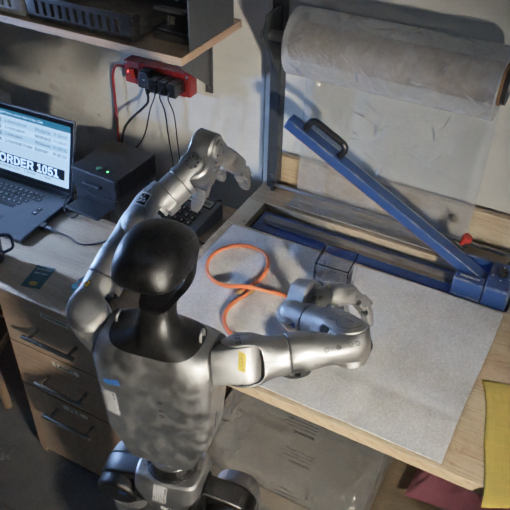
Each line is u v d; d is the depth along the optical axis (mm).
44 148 2021
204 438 1166
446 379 1363
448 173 1691
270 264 1631
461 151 1643
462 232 1722
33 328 1809
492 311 1519
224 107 1907
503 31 1448
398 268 1654
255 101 1846
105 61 2021
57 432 2092
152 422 1162
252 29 1730
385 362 1396
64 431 2065
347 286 1320
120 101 2081
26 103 2289
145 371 1084
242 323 1472
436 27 1510
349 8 1580
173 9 1563
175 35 1595
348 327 1129
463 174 1673
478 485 1185
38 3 1663
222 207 1970
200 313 1497
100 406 1870
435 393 1333
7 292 1745
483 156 1623
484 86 1363
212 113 1938
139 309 1068
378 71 1417
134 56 1952
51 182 2051
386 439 1250
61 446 2134
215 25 1624
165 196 1194
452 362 1399
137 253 969
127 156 1970
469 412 1305
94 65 2051
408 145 1701
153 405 1126
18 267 1815
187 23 1620
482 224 1683
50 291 1744
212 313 1495
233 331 1456
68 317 1130
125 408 1160
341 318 1156
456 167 1672
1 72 2263
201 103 1937
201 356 1075
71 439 2072
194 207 1295
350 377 1362
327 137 1800
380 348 1425
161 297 1086
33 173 2069
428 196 1714
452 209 1700
